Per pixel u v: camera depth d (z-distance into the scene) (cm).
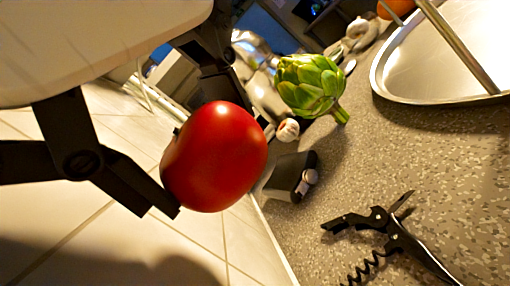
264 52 42.5
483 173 13.7
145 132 30.4
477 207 12.9
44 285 6.7
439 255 12.9
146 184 7.5
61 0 5.0
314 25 267.8
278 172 35.1
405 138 20.8
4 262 6.5
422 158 17.9
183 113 75.3
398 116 23.6
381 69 32.0
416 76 25.0
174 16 7.7
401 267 14.0
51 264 7.3
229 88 11.5
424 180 16.6
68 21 5.2
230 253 16.7
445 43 24.6
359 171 23.0
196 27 9.3
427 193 15.8
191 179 8.0
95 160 6.6
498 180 12.9
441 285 11.9
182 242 13.6
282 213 29.8
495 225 11.7
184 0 8.0
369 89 32.6
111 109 28.7
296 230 25.0
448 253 12.6
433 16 13.1
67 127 5.8
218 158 8.1
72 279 7.4
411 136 20.4
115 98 36.1
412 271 13.4
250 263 17.5
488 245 11.5
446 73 21.5
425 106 20.9
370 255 16.2
